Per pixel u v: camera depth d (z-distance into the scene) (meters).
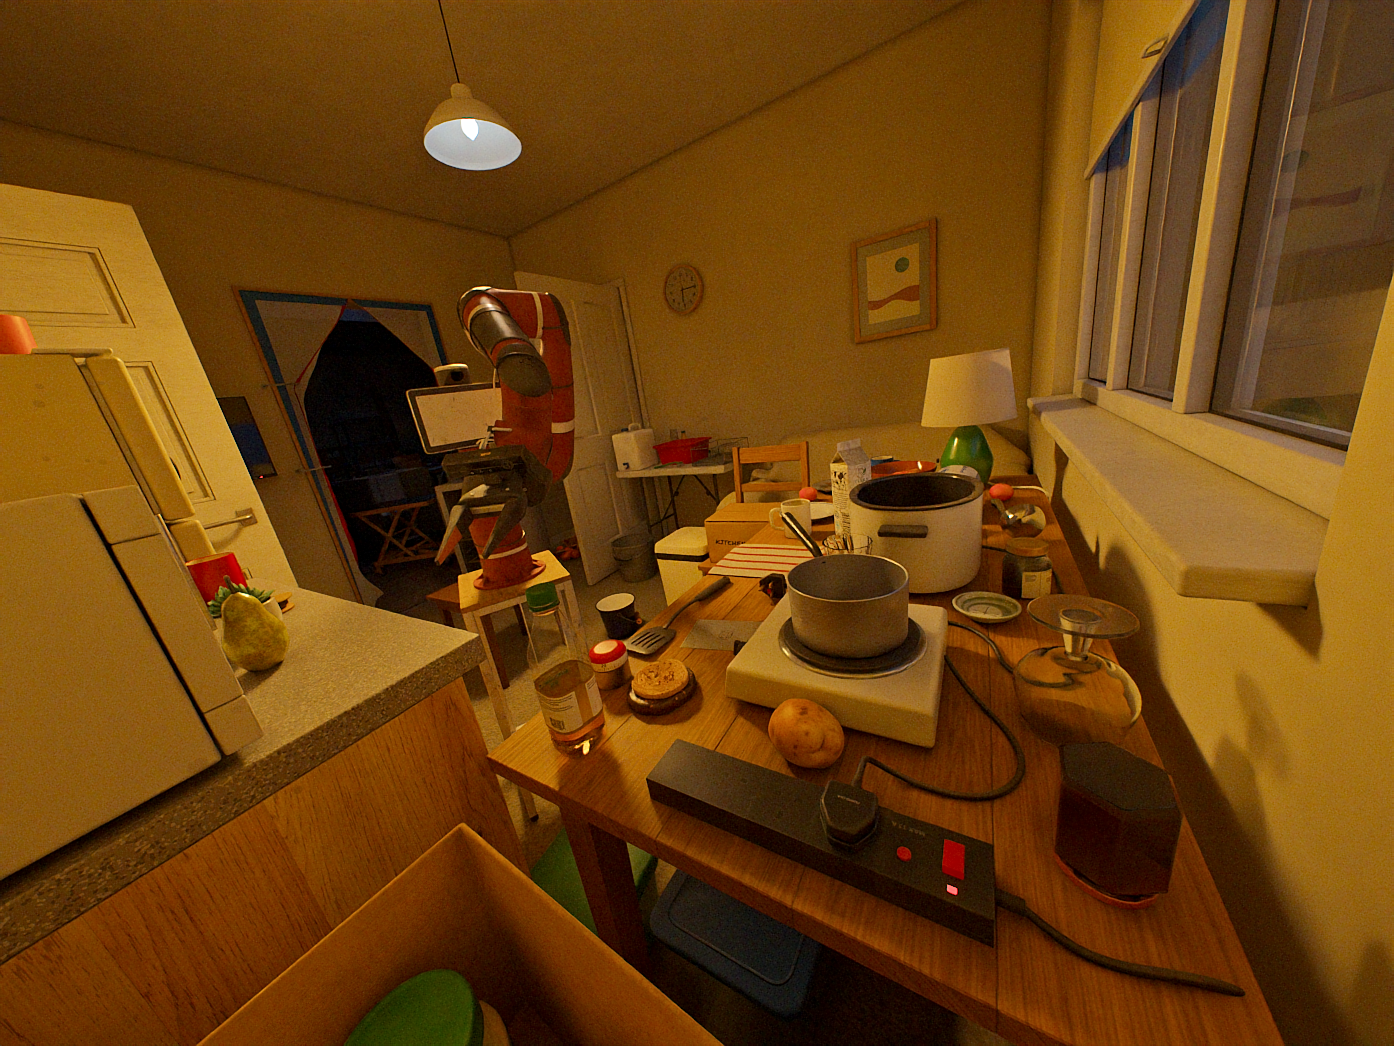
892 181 2.320
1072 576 0.835
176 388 1.508
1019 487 1.376
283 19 1.576
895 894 0.368
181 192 2.211
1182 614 0.549
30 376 0.873
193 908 0.394
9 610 0.321
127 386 0.972
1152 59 0.824
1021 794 0.447
